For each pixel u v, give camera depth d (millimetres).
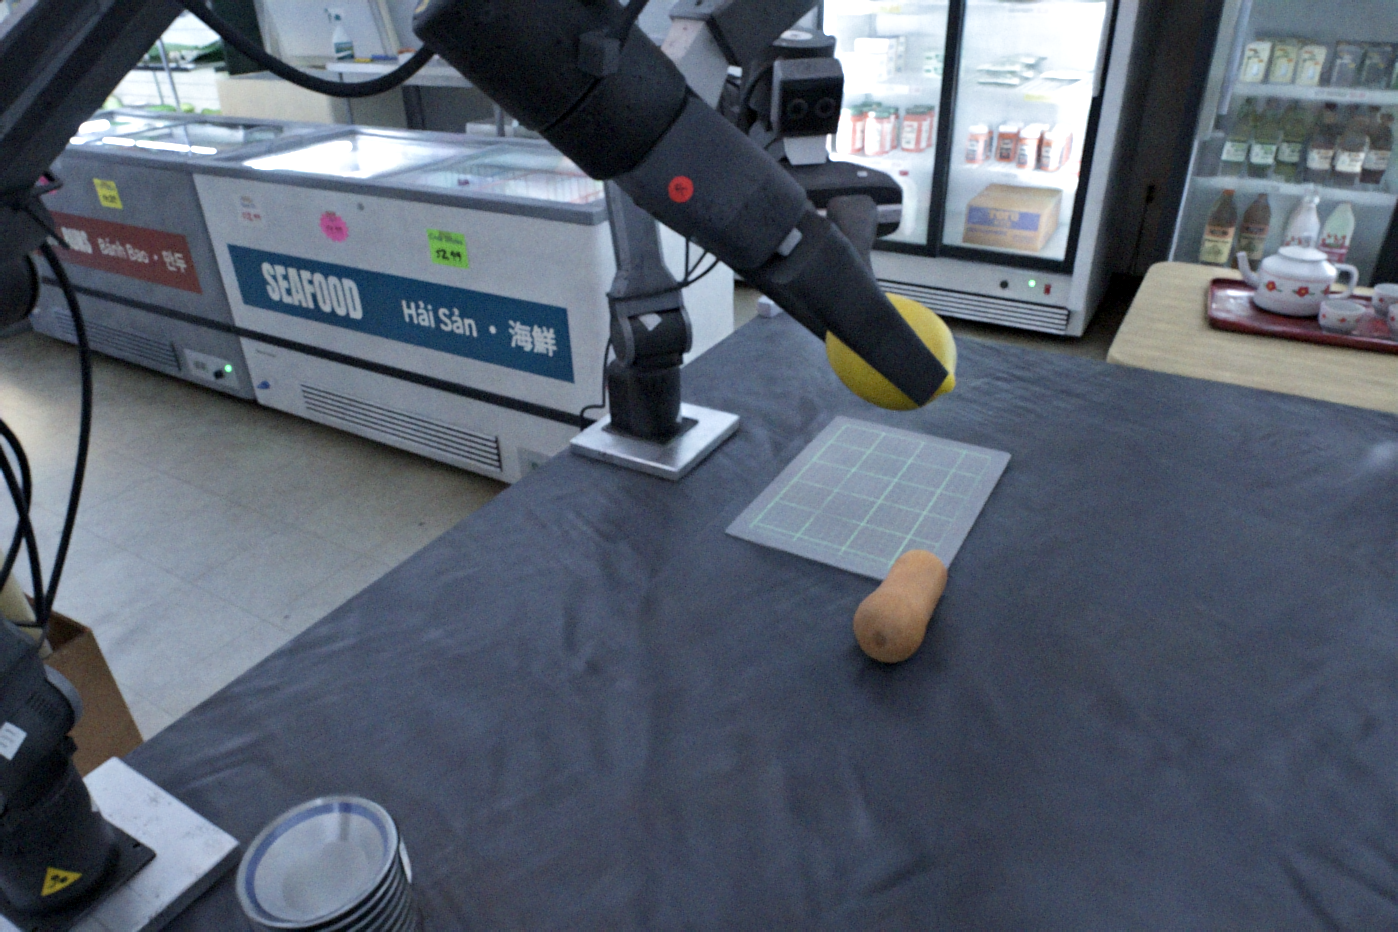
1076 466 1031
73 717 544
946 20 3098
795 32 623
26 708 513
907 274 3610
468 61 298
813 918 558
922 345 398
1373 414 1125
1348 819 606
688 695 731
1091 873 579
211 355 3109
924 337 416
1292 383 1426
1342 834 596
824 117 572
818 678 744
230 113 5440
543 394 2336
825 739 686
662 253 1014
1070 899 564
